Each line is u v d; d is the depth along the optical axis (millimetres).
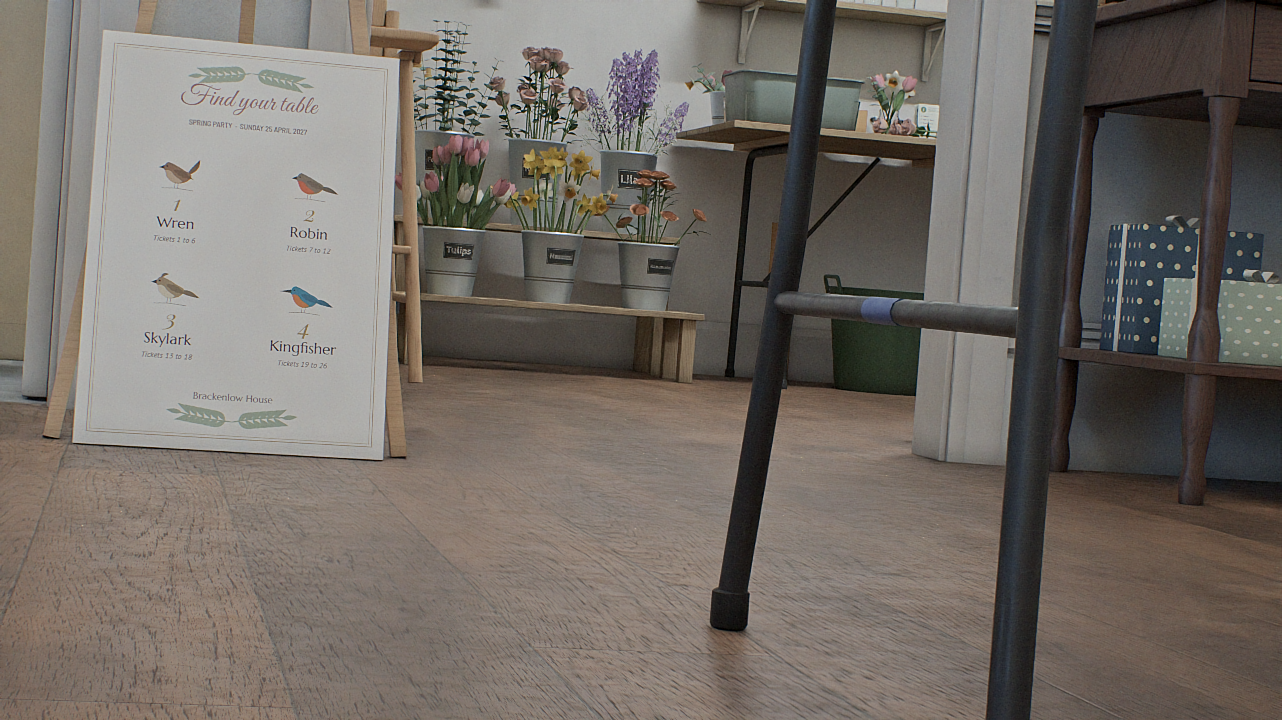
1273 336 3450
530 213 6544
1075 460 3919
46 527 2074
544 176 6535
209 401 2998
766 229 7015
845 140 6415
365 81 3152
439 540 2204
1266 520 3173
